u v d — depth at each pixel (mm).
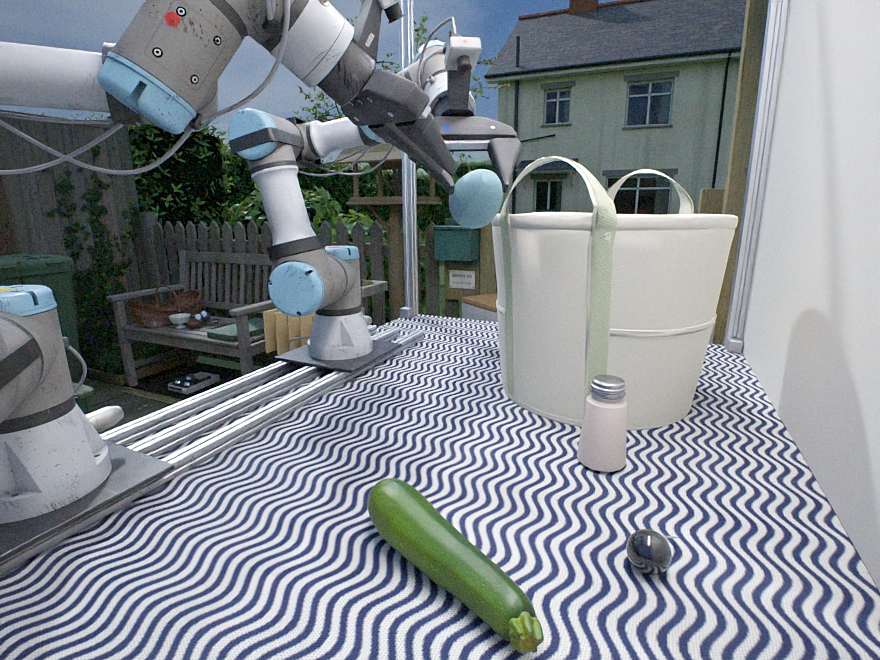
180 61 311
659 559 366
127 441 600
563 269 594
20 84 357
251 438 619
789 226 719
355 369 817
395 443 605
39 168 428
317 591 368
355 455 576
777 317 737
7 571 381
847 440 446
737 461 554
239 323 2514
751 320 918
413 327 1201
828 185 566
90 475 453
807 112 675
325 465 553
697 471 534
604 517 456
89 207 3227
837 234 524
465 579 340
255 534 434
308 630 333
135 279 3579
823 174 587
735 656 308
